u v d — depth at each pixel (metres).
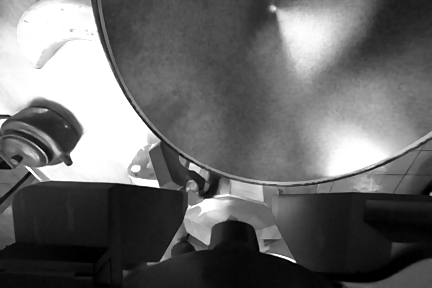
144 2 0.069
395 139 0.081
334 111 0.096
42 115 0.292
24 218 0.064
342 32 0.092
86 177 0.404
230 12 0.097
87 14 0.188
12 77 0.279
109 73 0.258
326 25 0.097
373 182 1.474
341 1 0.087
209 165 0.099
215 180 0.186
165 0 0.073
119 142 0.333
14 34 0.242
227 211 0.172
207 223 0.186
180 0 0.077
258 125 0.106
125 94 0.078
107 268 0.063
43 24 0.196
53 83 0.278
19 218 0.064
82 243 0.064
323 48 0.100
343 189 1.556
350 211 0.065
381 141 0.084
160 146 0.160
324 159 0.096
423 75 0.073
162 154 0.159
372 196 0.061
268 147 0.104
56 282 0.057
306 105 0.103
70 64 0.257
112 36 0.068
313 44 0.104
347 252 0.066
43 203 0.063
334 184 1.534
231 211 0.172
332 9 0.092
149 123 0.087
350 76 0.092
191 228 0.201
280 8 0.116
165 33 0.080
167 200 0.104
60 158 0.309
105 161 0.367
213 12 0.091
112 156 0.356
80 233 0.064
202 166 0.098
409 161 1.321
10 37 0.245
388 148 0.083
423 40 0.071
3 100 0.307
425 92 0.074
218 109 0.103
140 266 0.051
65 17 0.190
